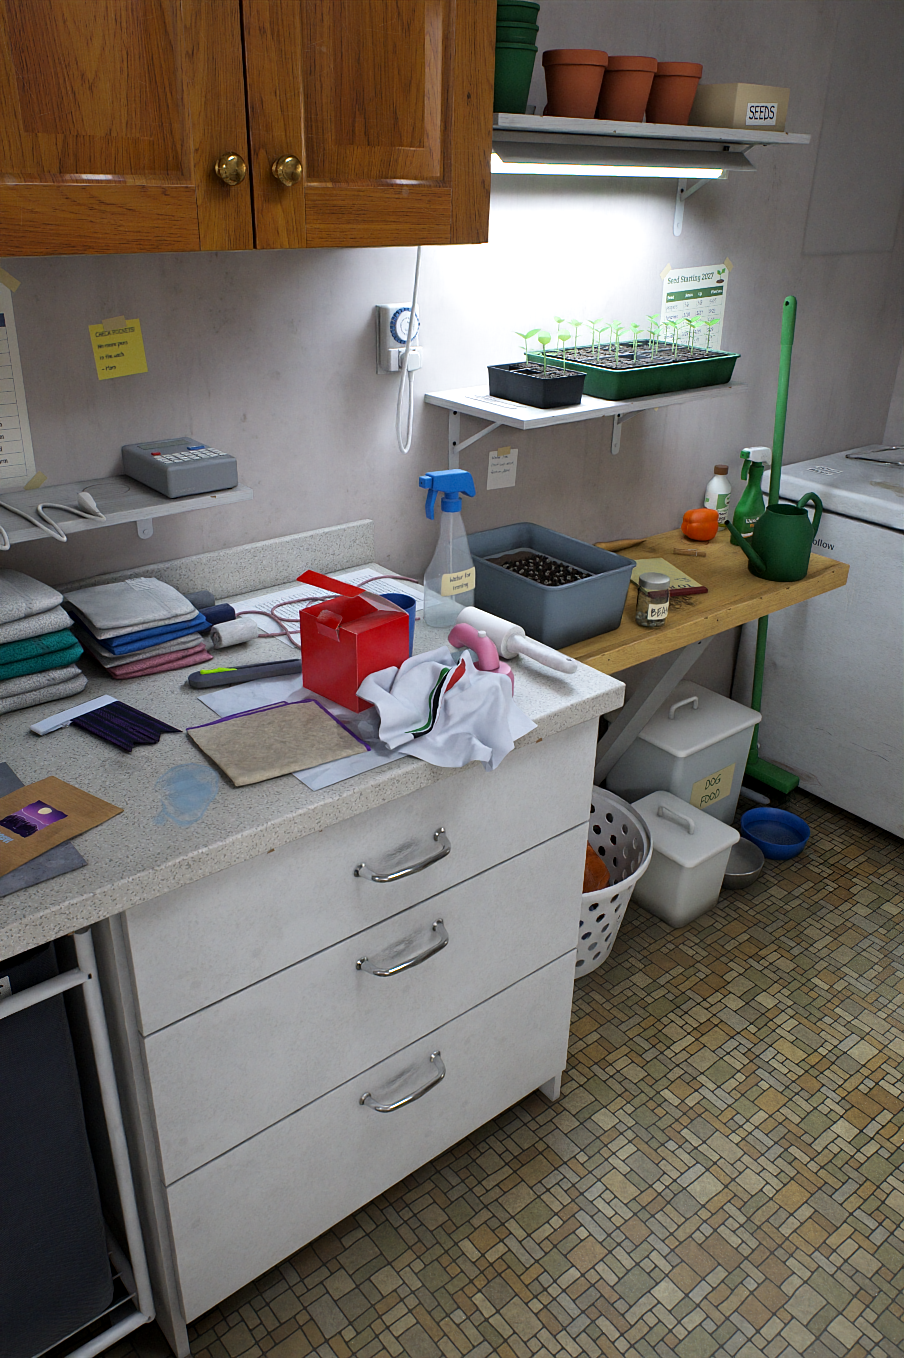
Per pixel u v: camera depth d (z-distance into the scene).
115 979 1.156
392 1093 1.520
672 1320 1.524
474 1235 1.639
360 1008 1.403
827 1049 2.006
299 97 1.213
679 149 1.830
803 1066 1.966
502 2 1.450
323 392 1.743
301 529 1.814
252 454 1.700
